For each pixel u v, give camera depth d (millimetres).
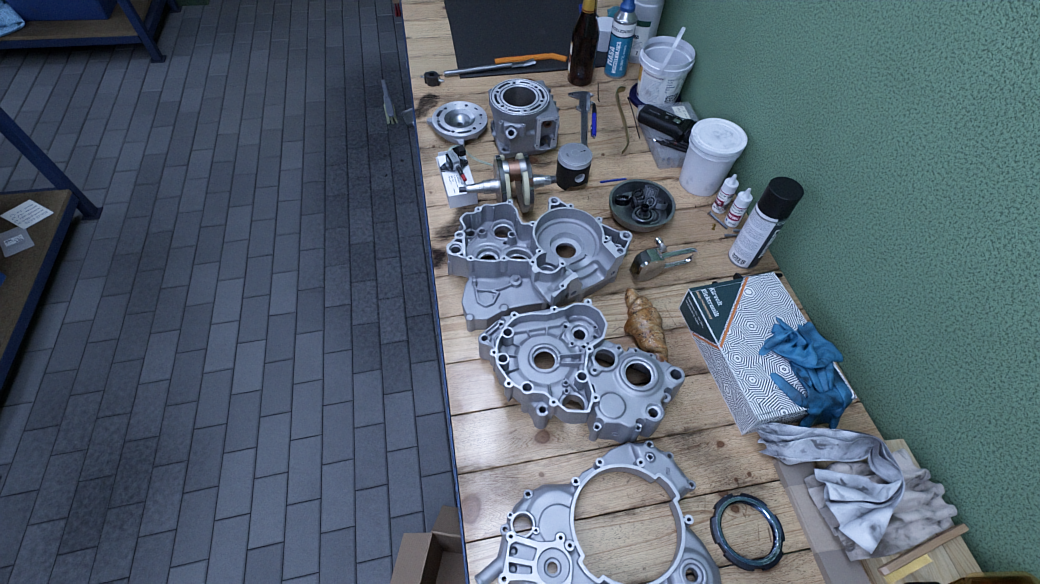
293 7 3191
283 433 1688
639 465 757
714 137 1045
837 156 844
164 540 1505
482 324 903
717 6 1118
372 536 1522
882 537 702
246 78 2773
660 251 1020
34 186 2272
